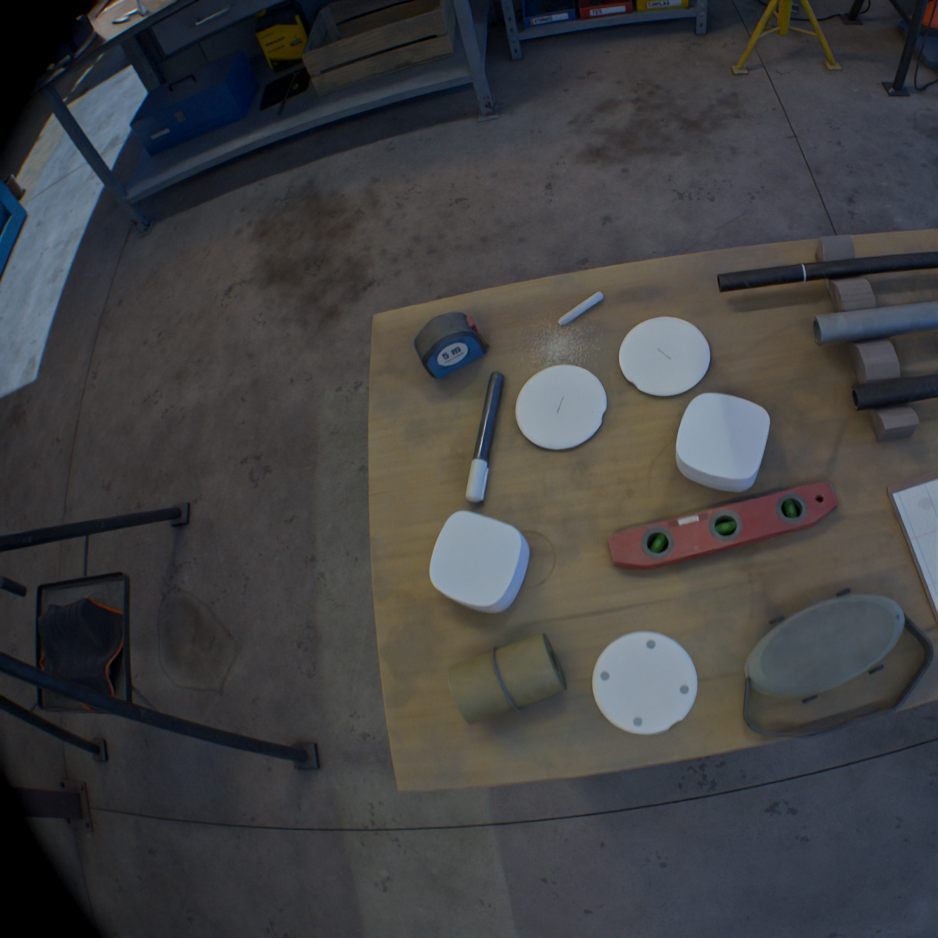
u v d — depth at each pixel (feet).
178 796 4.006
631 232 6.093
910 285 2.697
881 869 4.179
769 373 2.521
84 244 6.239
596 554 2.255
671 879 4.139
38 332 5.703
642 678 2.095
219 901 3.697
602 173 6.378
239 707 4.377
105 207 6.489
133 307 5.798
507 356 2.520
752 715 2.076
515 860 4.136
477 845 4.158
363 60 5.882
